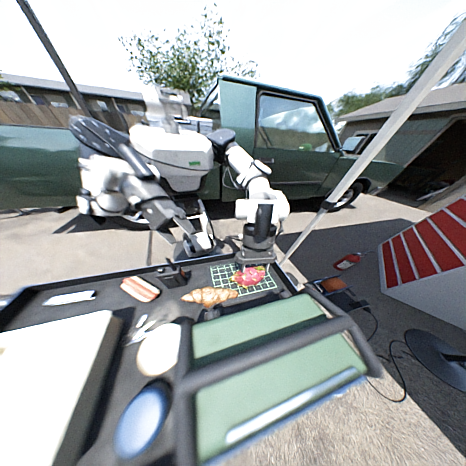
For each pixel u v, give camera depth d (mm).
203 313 361
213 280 446
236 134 1193
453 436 593
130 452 180
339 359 193
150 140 398
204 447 133
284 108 1589
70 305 360
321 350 201
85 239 1565
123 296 388
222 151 540
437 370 761
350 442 568
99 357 249
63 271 1189
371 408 646
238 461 521
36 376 251
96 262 1293
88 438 204
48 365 263
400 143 3054
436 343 865
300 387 169
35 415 216
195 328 216
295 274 1301
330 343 209
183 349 177
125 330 320
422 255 1090
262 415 148
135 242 1568
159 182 540
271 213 258
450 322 991
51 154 963
